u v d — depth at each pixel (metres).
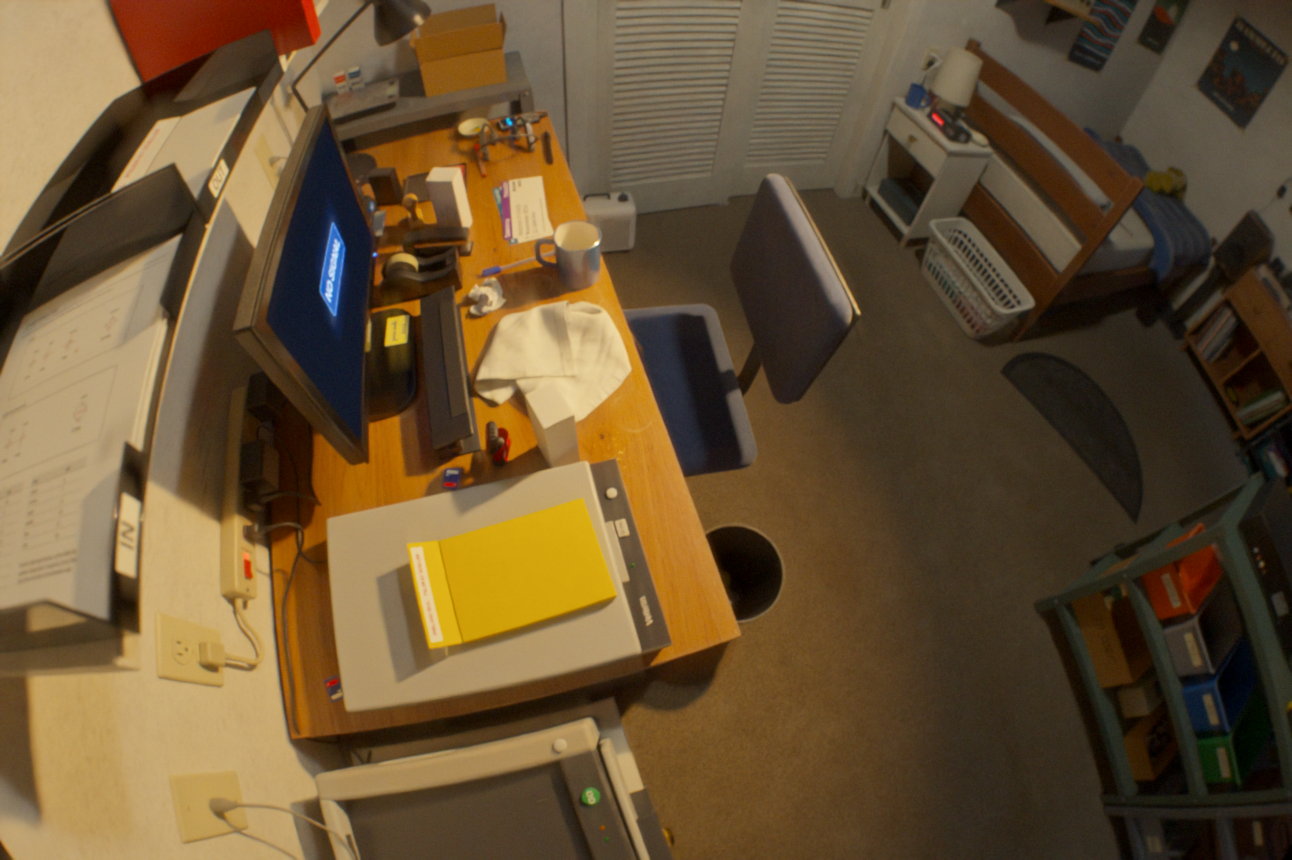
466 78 1.157
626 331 0.868
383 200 1.002
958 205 1.958
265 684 0.521
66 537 0.166
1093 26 1.538
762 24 1.475
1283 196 1.297
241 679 0.474
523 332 0.821
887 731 1.187
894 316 1.935
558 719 0.686
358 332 0.693
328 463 0.714
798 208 0.871
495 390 0.788
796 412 1.681
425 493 0.704
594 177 1.881
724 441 1.106
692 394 1.162
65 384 0.211
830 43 1.634
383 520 0.629
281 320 0.447
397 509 0.639
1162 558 0.890
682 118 1.762
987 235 1.916
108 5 0.286
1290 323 1.304
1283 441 1.412
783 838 1.041
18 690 0.163
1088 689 1.130
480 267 0.926
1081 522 1.522
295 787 0.481
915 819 1.052
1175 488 1.614
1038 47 1.657
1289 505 0.655
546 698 1.208
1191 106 1.682
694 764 1.143
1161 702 1.031
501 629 0.561
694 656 1.287
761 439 1.623
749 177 2.147
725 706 1.223
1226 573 0.966
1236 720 0.646
